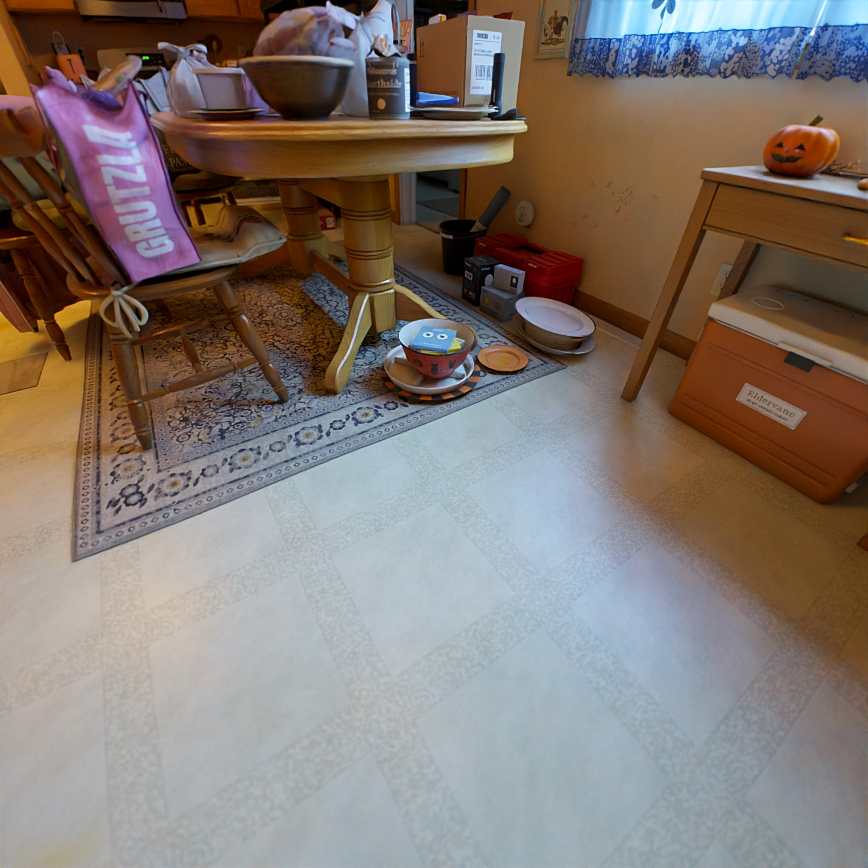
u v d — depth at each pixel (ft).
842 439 3.095
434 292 6.801
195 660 2.392
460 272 7.432
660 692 2.303
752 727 2.162
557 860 1.764
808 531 3.189
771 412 3.475
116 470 3.542
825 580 2.854
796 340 3.124
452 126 3.110
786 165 2.877
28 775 1.928
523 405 4.435
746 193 2.921
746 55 3.583
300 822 1.851
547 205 6.299
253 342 3.833
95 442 3.818
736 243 4.340
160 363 4.940
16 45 8.383
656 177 4.794
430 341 4.355
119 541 2.994
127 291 3.008
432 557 2.975
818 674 2.367
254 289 6.804
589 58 4.702
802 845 1.783
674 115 4.386
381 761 2.043
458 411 4.332
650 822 1.864
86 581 2.756
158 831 1.801
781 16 3.245
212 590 2.738
